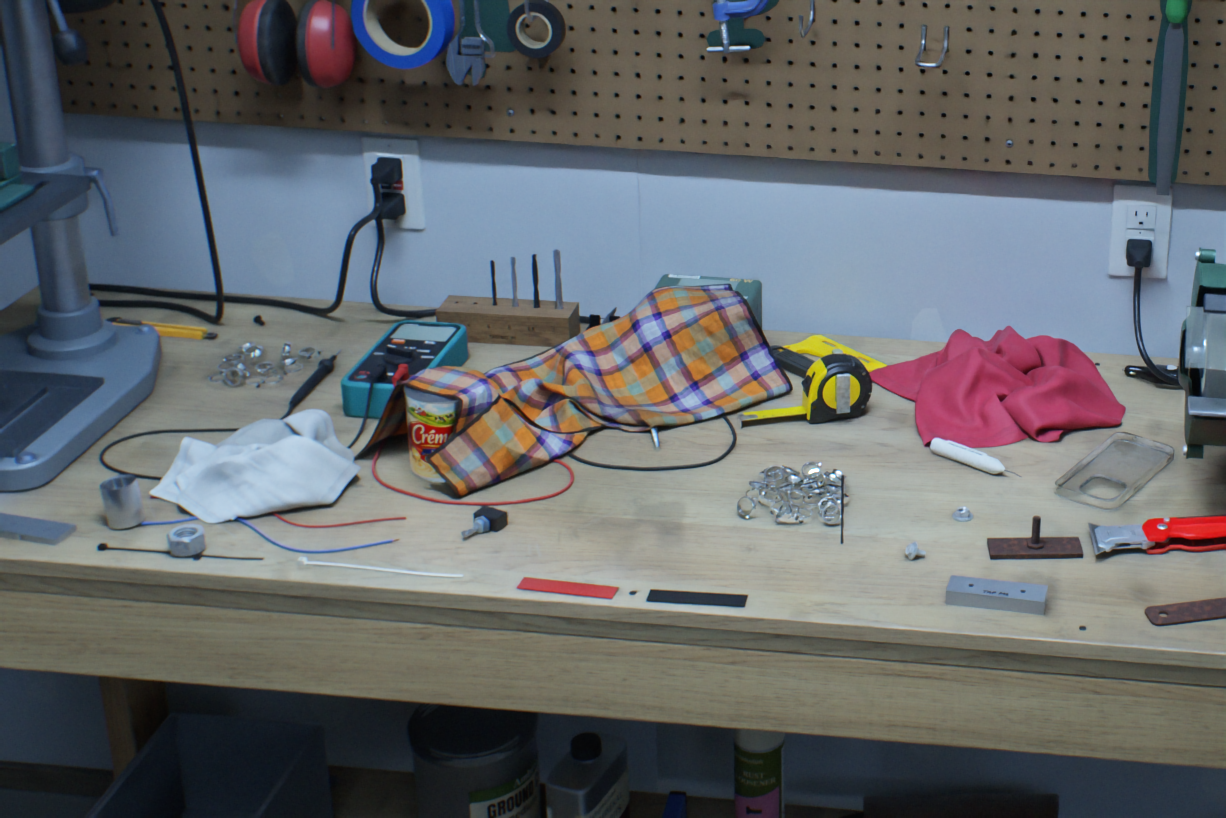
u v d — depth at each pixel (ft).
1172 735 5.448
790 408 6.603
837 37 6.841
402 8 6.939
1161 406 6.808
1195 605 5.536
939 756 8.073
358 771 8.172
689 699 5.543
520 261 7.371
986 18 6.768
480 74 6.815
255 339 7.048
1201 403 5.736
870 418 6.627
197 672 5.656
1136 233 7.095
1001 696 5.448
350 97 7.087
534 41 6.809
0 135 7.357
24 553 5.575
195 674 5.660
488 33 6.946
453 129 7.100
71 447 6.078
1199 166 6.907
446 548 5.694
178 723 7.722
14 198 5.989
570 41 6.932
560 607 5.453
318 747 7.641
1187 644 5.358
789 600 5.495
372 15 6.815
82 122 7.307
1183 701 5.402
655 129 7.032
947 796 7.864
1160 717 5.429
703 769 8.203
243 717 8.307
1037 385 6.597
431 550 5.679
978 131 6.929
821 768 8.148
